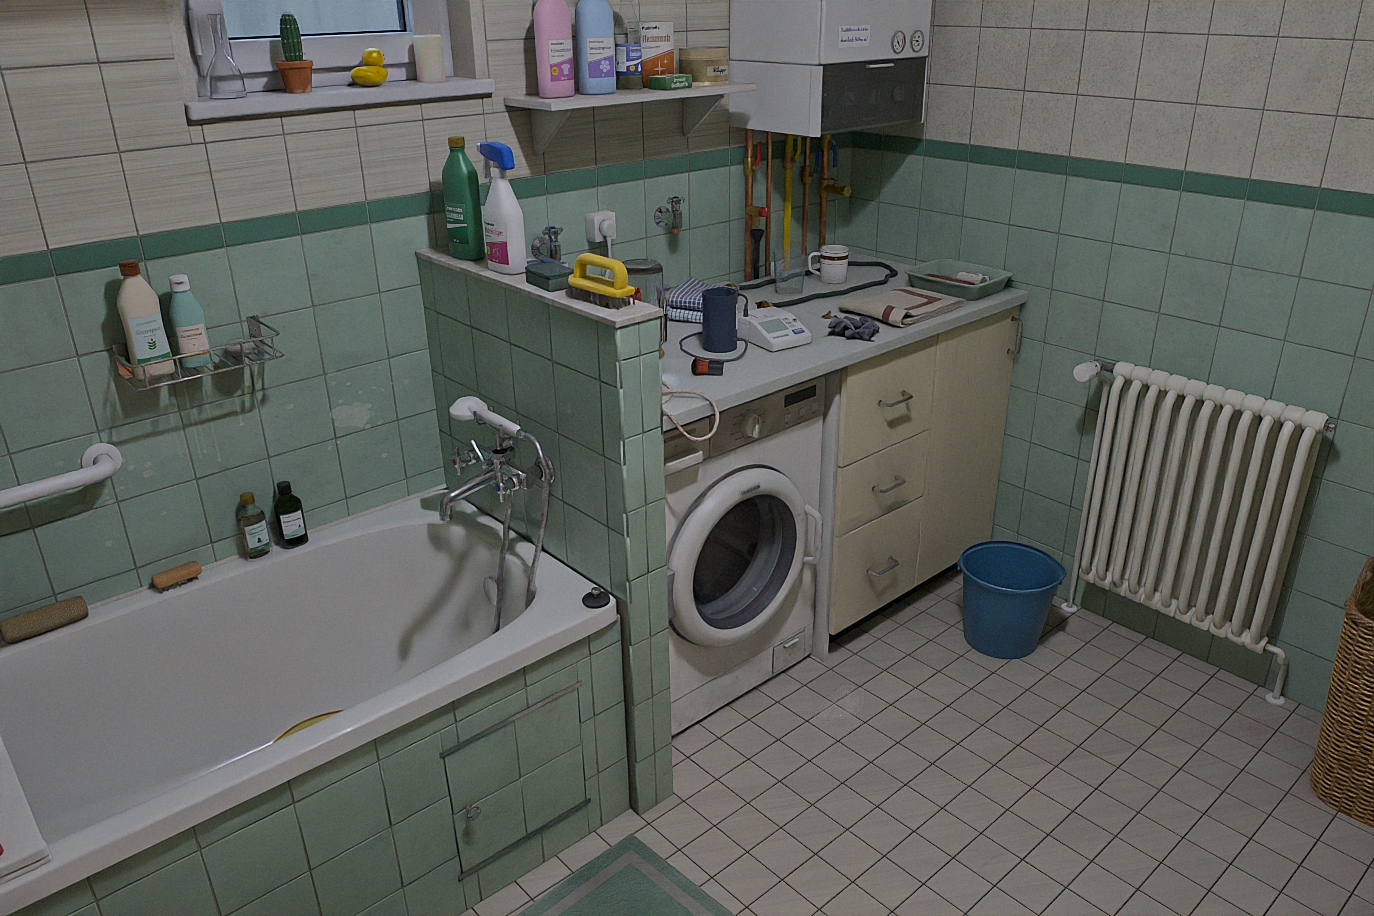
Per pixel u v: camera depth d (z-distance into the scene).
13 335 1.807
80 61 1.747
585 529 2.082
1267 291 2.371
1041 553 2.848
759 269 3.046
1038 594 2.678
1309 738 2.478
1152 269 2.562
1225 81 2.305
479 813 1.945
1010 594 2.673
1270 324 2.387
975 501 3.045
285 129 2.014
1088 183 2.621
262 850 1.671
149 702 2.108
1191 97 2.370
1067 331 2.789
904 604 3.045
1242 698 2.622
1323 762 2.269
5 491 1.819
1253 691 2.651
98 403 1.938
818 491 2.586
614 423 1.889
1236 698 2.623
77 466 1.947
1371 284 2.204
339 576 2.316
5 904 1.397
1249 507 2.426
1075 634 2.893
